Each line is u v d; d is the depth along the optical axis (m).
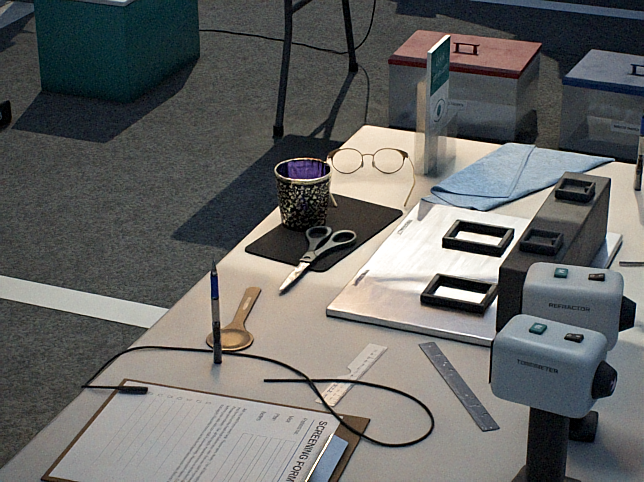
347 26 4.993
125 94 4.835
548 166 2.505
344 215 2.339
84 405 1.856
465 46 4.668
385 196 2.410
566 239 2.019
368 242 2.261
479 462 1.743
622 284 1.716
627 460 1.746
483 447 1.771
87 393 1.881
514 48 4.650
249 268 2.186
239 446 1.768
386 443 1.772
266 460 1.742
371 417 1.829
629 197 2.404
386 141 2.617
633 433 1.796
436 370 1.928
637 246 2.246
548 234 2.011
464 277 2.107
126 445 1.770
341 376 1.913
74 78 4.885
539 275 1.718
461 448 1.769
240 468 1.727
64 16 4.799
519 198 2.402
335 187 2.442
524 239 1.990
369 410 1.843
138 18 4.796
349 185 2.449
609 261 2.187
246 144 4.534
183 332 2.018
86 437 1.786
